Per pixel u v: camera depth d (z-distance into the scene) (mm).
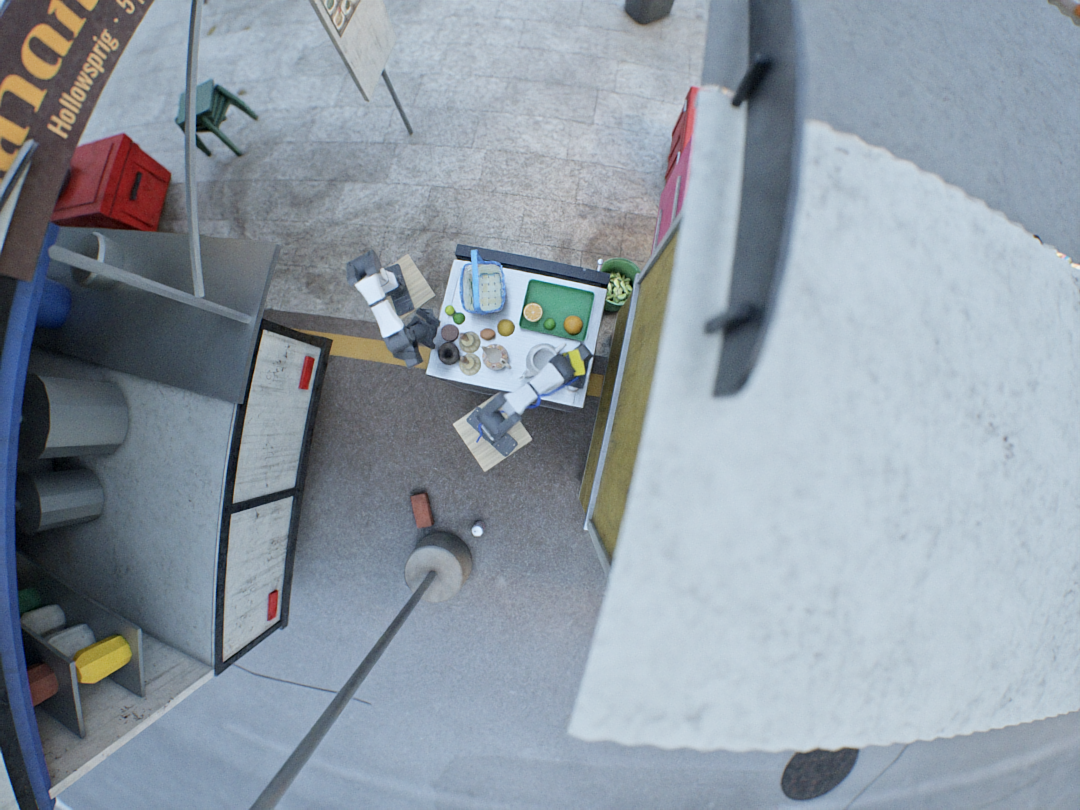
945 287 659
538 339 1645
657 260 1403
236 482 1642
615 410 1675
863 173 667
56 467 1581
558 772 2454
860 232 661
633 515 658
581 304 1643
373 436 2524
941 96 658
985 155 661
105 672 1052
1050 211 649
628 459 1241
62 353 1596
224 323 1556
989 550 644
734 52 669
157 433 1577
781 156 490
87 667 985
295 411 2039
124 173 2089
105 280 1507
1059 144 640
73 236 1584
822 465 652
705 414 659
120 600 1560
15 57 377
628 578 650
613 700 649
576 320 1611
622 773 2449
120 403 1546
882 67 654
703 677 647
